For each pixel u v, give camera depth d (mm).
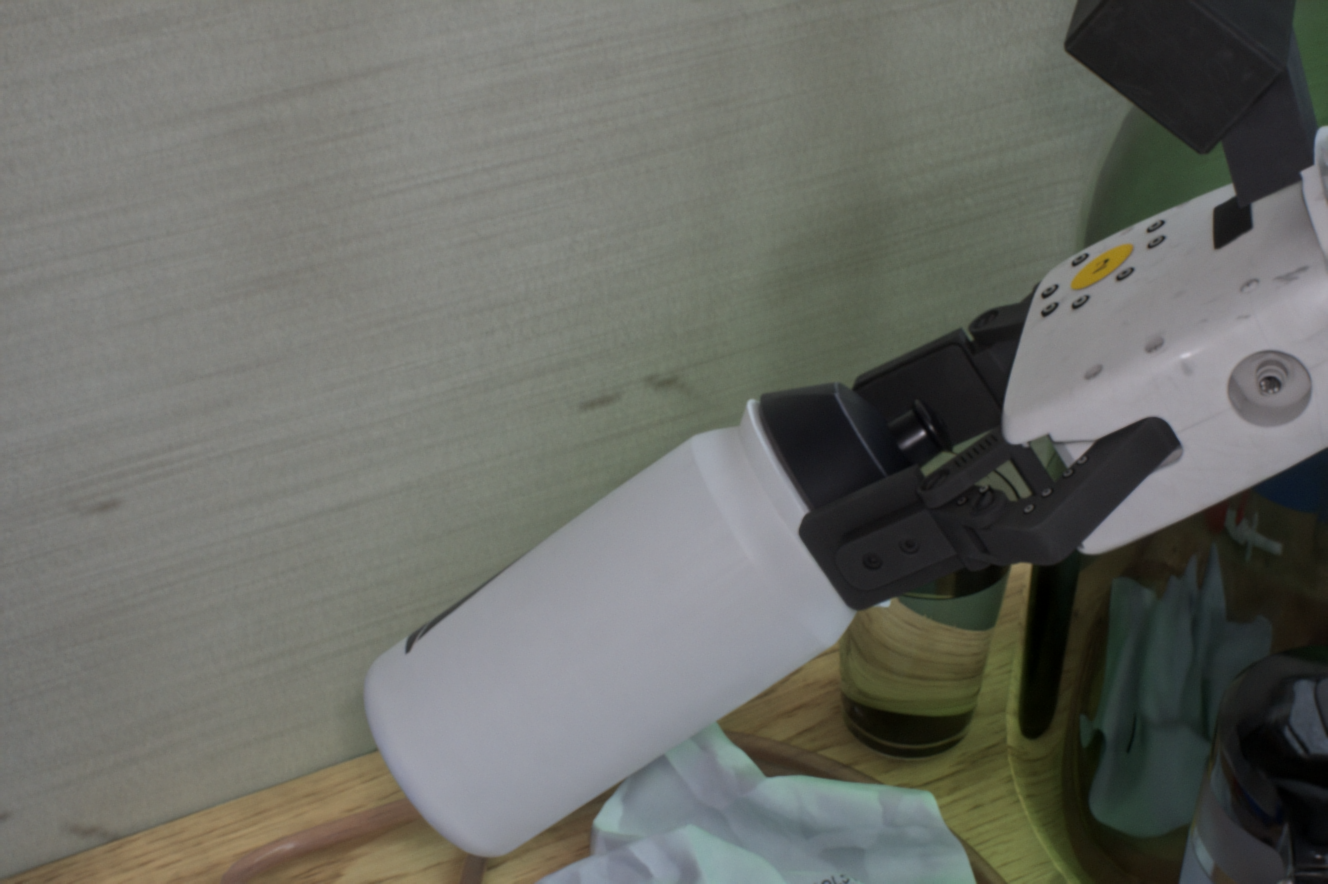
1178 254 727
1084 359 713
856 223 1182
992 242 1232
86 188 977
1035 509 695
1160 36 663
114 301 1009
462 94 1039
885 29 1131
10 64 935
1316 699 857
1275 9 682
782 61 1112
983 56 1168
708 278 1155
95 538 1062
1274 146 692
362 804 1172
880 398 814
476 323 1103
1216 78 665
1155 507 711
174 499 1072
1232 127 671
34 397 1013
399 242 1061
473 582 1180
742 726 1222
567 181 1088
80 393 1023
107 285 1003
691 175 1120
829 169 1157
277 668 1148
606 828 1130
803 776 1129
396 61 1016
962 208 1211
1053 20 1178
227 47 976
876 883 1136
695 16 1077
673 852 1087
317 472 1102
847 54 1128
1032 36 1176
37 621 1070
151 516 1071
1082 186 1243
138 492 1061
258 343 1053
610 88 1074
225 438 1069
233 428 1068
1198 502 708
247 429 1072
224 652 1128
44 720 1098
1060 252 1259
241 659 1135
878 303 1216
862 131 1155
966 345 801
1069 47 670
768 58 1107
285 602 1131
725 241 1149
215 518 1088
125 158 978
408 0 1004
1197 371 690
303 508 1108
